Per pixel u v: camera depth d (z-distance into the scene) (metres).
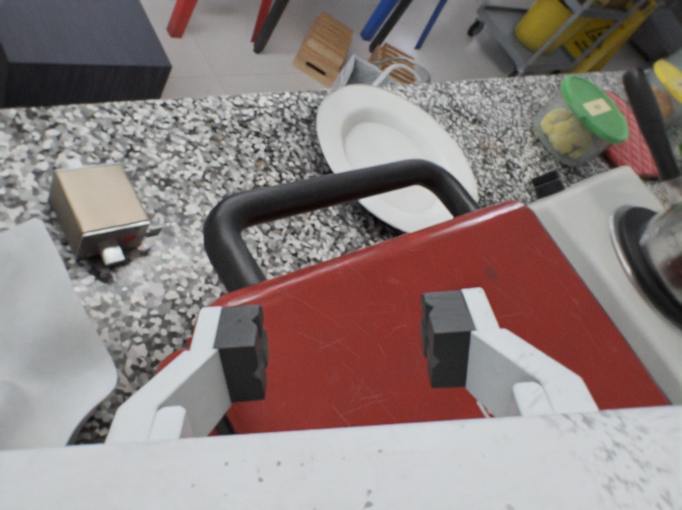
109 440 0.104
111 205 0.359
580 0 2.643
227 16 2.084
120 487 0.087
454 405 0.293
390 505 0.082
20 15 1.156
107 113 0.433
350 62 2.047
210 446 0.093
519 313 0.360
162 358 0.355
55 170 0.354
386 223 0.527
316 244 0.470
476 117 0.719
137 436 0.105
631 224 0.601
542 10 2.817
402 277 0.324
